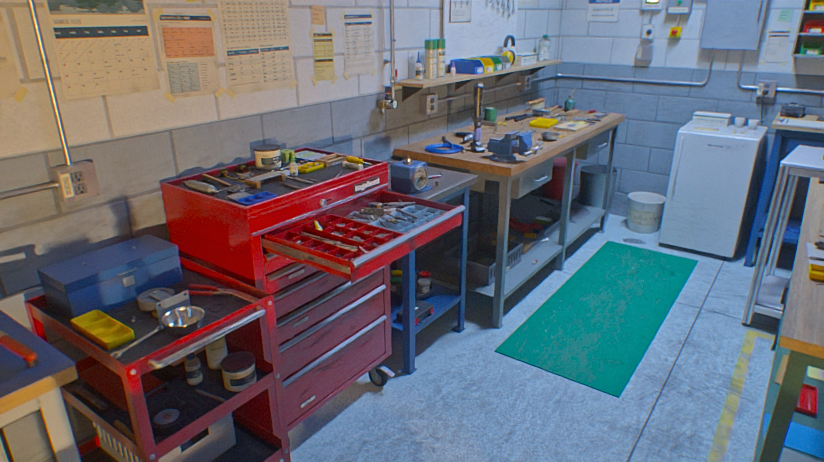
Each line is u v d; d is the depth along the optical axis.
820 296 1.463
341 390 2.239
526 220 4.001
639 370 2.623
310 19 2.335
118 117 1.776
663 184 4.338
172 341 1.481
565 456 2.115
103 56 1.695
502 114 3.950
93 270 1.598
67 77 1.627
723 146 3.556
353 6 2.524
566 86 4.552
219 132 2.092
